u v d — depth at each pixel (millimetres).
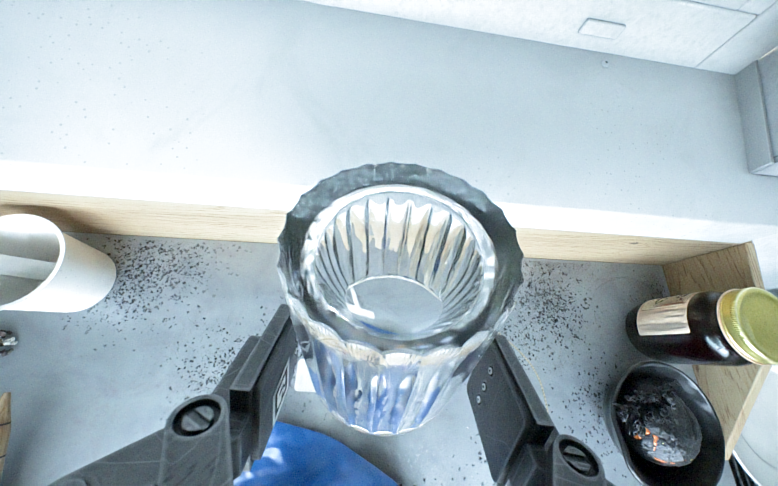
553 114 251
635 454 331
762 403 464
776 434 450
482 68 247
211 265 339
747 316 280
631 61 272
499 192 233
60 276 253
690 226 270
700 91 280
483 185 232
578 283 404
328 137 218
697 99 278
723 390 354
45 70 196
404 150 226
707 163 268
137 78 204
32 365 283
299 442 288
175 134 203
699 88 280
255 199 228
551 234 323
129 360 296
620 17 241
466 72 244
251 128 211
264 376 78
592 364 369
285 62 222
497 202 232
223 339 315
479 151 236
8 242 270
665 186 258
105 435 274
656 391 309
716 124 277
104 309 308
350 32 233
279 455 277
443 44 245
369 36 235
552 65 258
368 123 225
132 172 196
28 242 282
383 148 224
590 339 380
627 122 262
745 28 249
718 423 319
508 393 92
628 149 258
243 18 222
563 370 361
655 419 282
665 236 294
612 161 253
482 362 114
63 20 202
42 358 286
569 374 360
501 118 243
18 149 187
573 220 259
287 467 278
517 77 251
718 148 273
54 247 302
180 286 326
